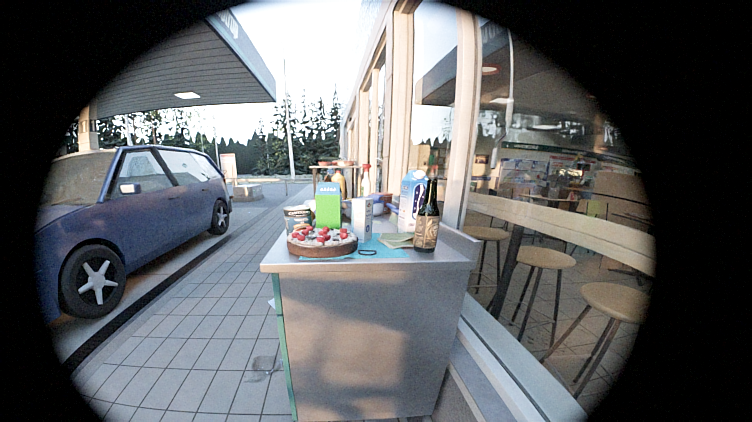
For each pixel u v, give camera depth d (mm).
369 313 738
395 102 1642
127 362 1290
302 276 681
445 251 740
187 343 1490
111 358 1305
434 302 735
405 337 780
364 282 698
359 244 802
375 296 717
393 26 1460
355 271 683
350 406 898
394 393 881
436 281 708
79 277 1505
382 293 714
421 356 816
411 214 867
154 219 2326
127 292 2097
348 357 800
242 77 4535
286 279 682
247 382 1220
